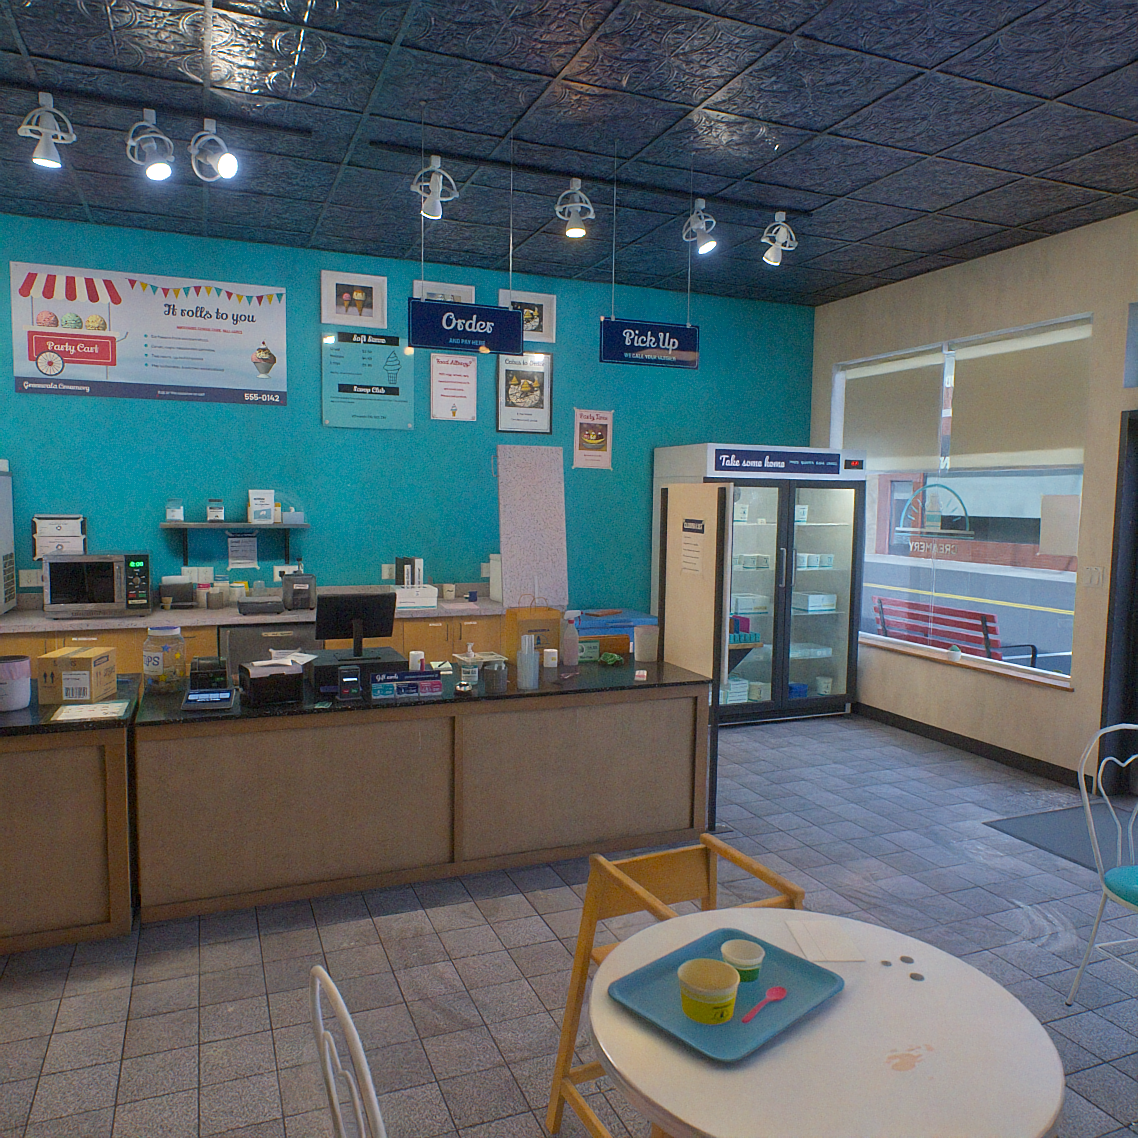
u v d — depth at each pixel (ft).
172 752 10.922
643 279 20.814
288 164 13.869
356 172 14.158
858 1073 4.419
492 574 19.910
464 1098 7.818
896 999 5.083
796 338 23.278
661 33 9.806
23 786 10.110
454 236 17.570
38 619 15.939
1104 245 15.911
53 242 16.817
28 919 10.243
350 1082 4.026
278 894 11.490
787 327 23.144
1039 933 10.979
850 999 5.076
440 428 19.917
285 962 10.045
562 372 20.900
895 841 13.898
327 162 13.707
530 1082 8.046
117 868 10.497
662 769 13.581
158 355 17.626
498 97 11.435
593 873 7.098
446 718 12.213
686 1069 4.431
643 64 10.508
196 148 11.887
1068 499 17.206
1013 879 12.566
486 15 9.490
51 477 17.131
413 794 12.126
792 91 11.157
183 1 9.267
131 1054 8.360
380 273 19.139
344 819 11.797
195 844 11.114
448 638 18.267
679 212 15.935
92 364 17.204
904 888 12.208
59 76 11.019
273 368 18.470
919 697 20.236
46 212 16.434
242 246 18.064
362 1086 3.787
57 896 10.337
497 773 12.565
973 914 11.463
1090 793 16.344
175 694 12.056
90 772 10.359
